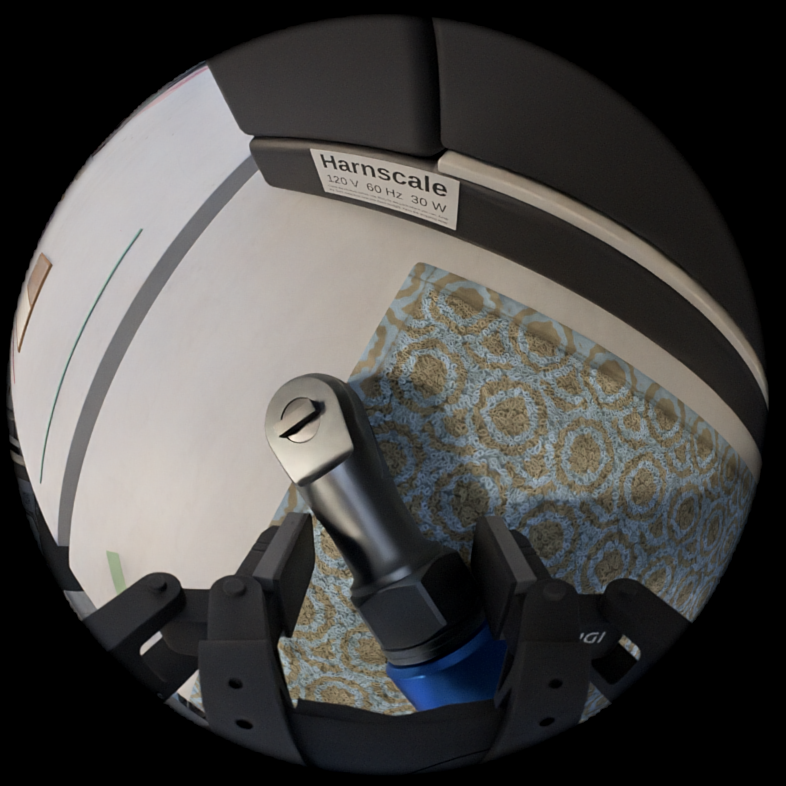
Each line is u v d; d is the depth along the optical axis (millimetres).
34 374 181
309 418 105
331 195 153
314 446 104
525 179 97
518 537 93
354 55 64
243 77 80
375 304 148
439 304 141
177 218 184
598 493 115
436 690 67
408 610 79
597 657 50
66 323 183
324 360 145
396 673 76
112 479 144
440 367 134
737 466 102
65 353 174
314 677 108
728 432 112
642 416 119
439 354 135
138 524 136
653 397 120
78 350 171
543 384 128
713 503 102
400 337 139
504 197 107
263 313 154
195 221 188
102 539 136
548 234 109
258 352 149
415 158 113
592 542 111
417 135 95
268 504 133
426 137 95
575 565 109
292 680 108
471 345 135
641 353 130
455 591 84
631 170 61
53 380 171
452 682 67
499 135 79
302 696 105
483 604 84
